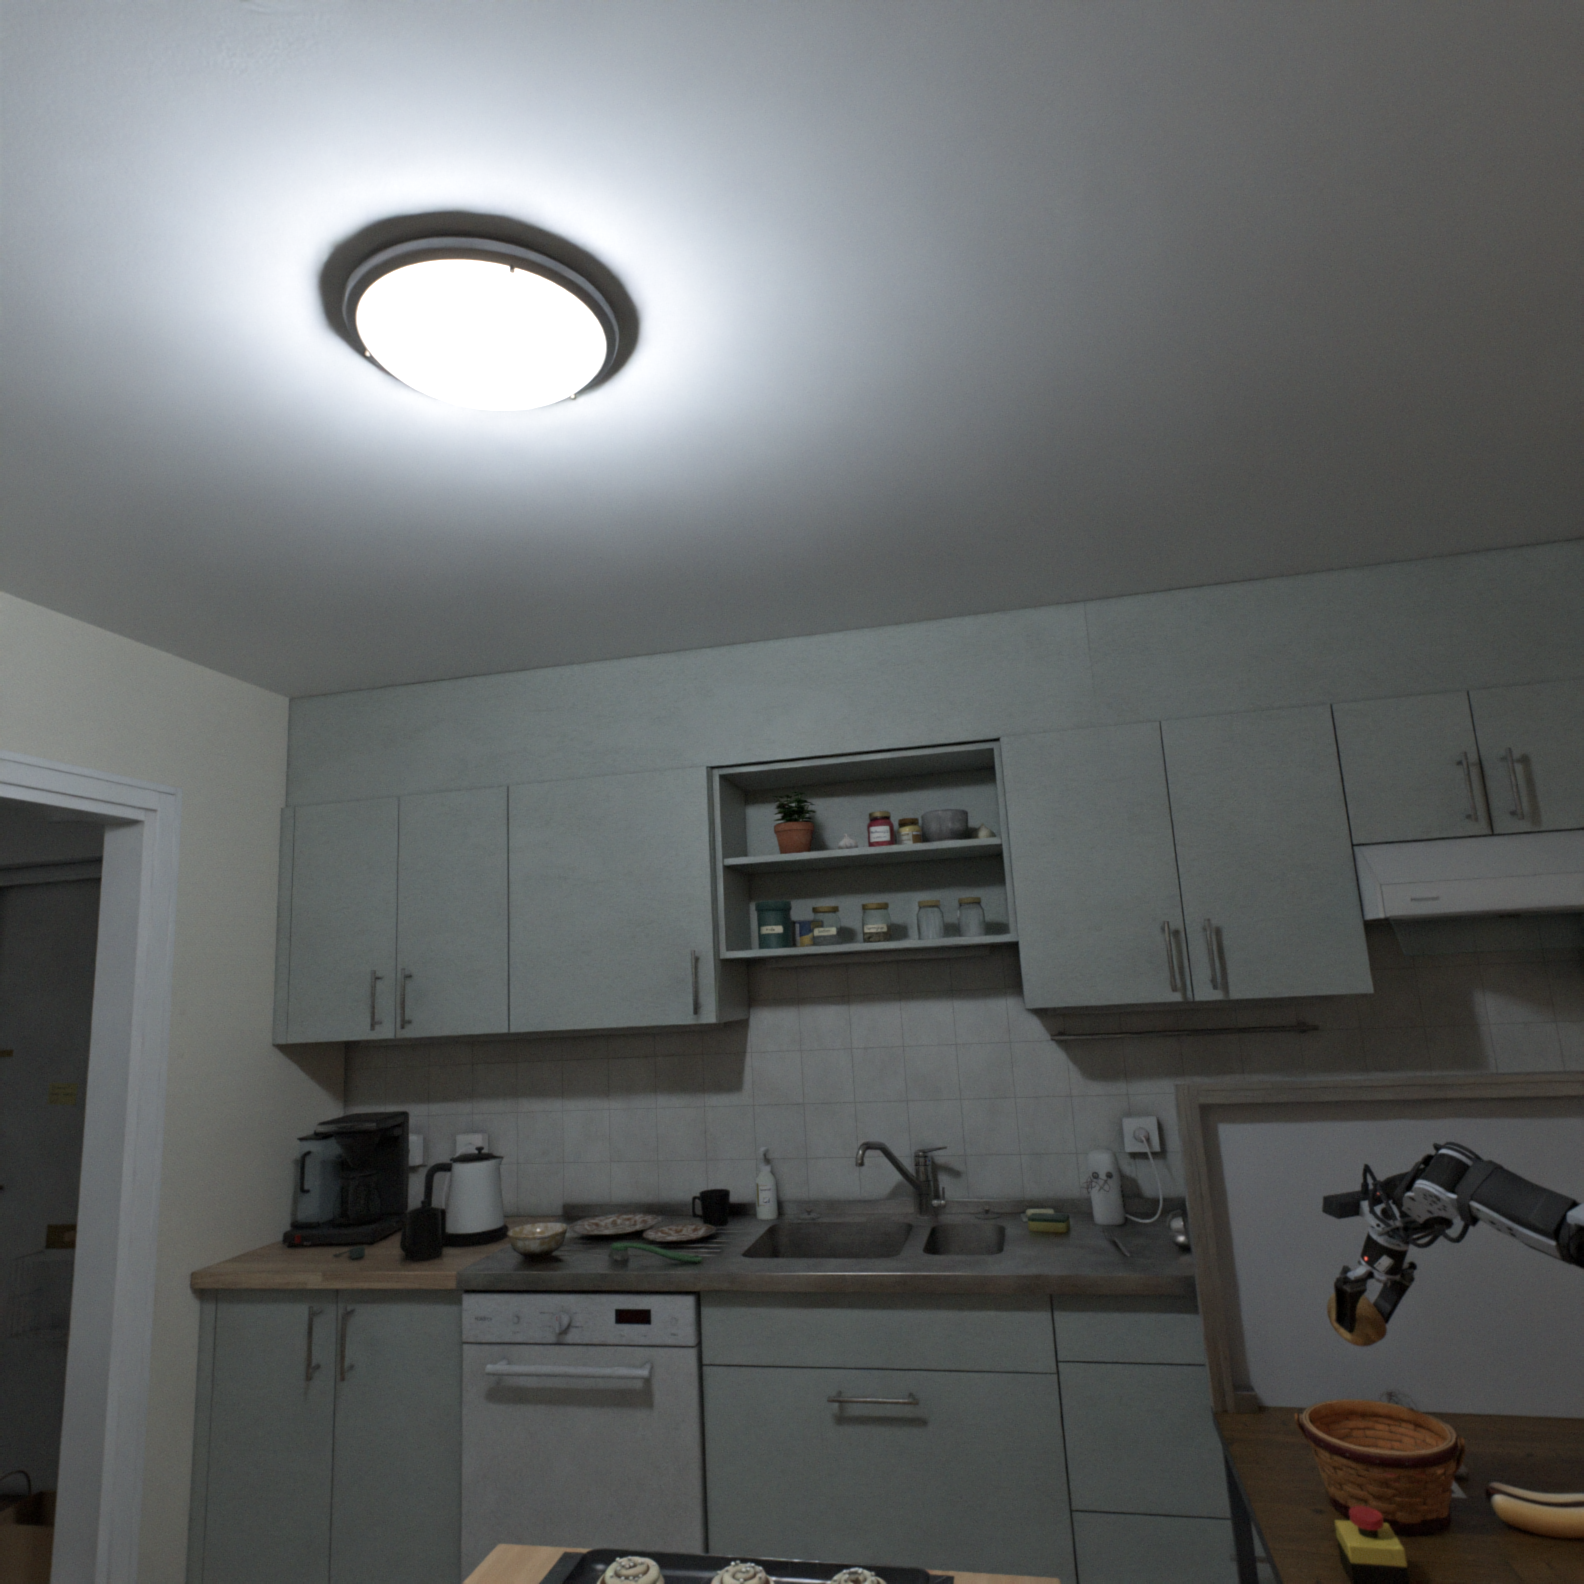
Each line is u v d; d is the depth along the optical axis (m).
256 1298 2.707
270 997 3.091
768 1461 2.372
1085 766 2.699
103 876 2.704
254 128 1.173
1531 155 1.316
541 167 1.247
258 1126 2.999
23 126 1.157
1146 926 2.602
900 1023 3.030
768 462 1.971
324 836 3.153
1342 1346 1.987
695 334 1.576
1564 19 1.128
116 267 1.377
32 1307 3.626
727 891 2.947
